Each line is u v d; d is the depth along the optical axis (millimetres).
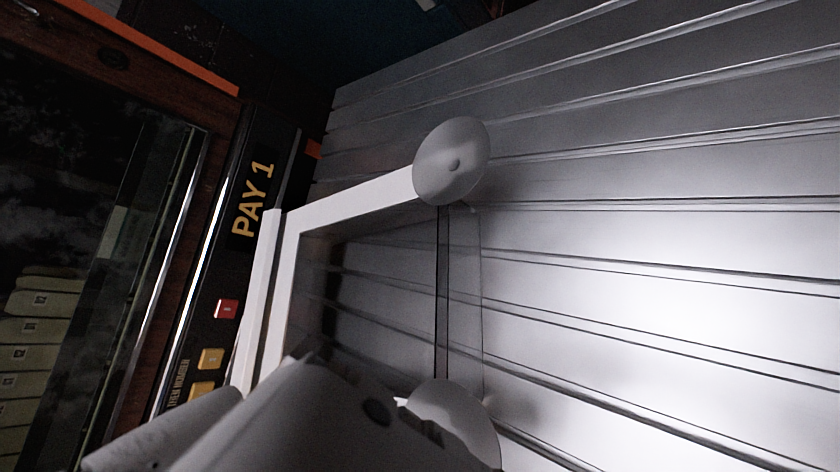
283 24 1057
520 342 287
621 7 305
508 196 332
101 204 902
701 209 239
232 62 1167
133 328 514
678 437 208
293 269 407
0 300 613
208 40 1109
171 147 562
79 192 870
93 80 447
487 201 348
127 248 525
